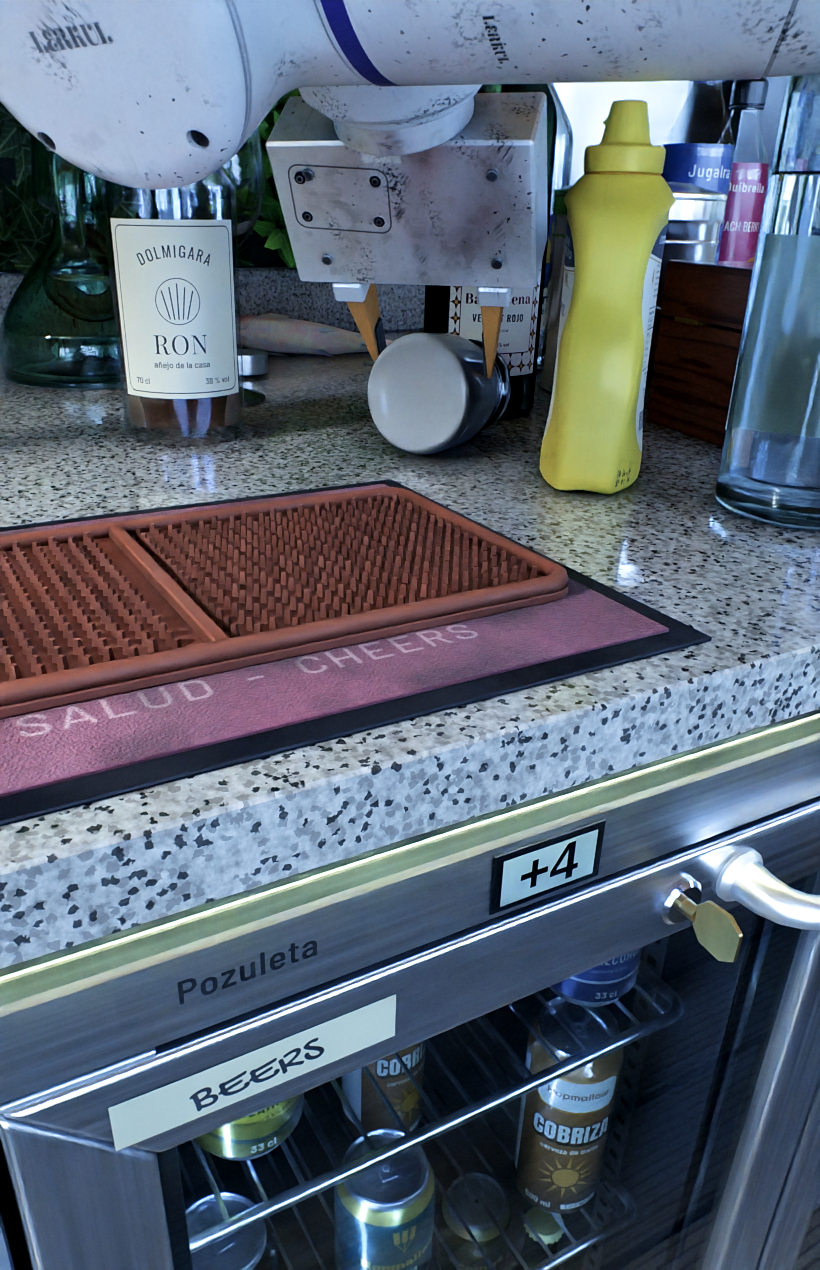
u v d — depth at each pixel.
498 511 0.493
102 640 0.310
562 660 0.329
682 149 0.846
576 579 0.401
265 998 0.314
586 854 0.365
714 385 0.629
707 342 0.629
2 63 0.272
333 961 0.323
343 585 0.361
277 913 0.304
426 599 0.363
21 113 0.285
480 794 0.294
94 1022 0.283
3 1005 0.267
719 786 0.393
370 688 0.304
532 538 0.454
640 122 0.468
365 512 0.455
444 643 0.337
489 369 0.571
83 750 0.267
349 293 0.535
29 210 0.894
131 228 0.544
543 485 0.539
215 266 0.563
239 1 0.241
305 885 0.316
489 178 0.449
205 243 0.553
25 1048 0.275
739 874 0.420
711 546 0.449
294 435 0.637
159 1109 0.312
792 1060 0.547
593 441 0.502
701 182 0.851
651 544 0.450
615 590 0.390
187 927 0.297
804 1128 0.609
